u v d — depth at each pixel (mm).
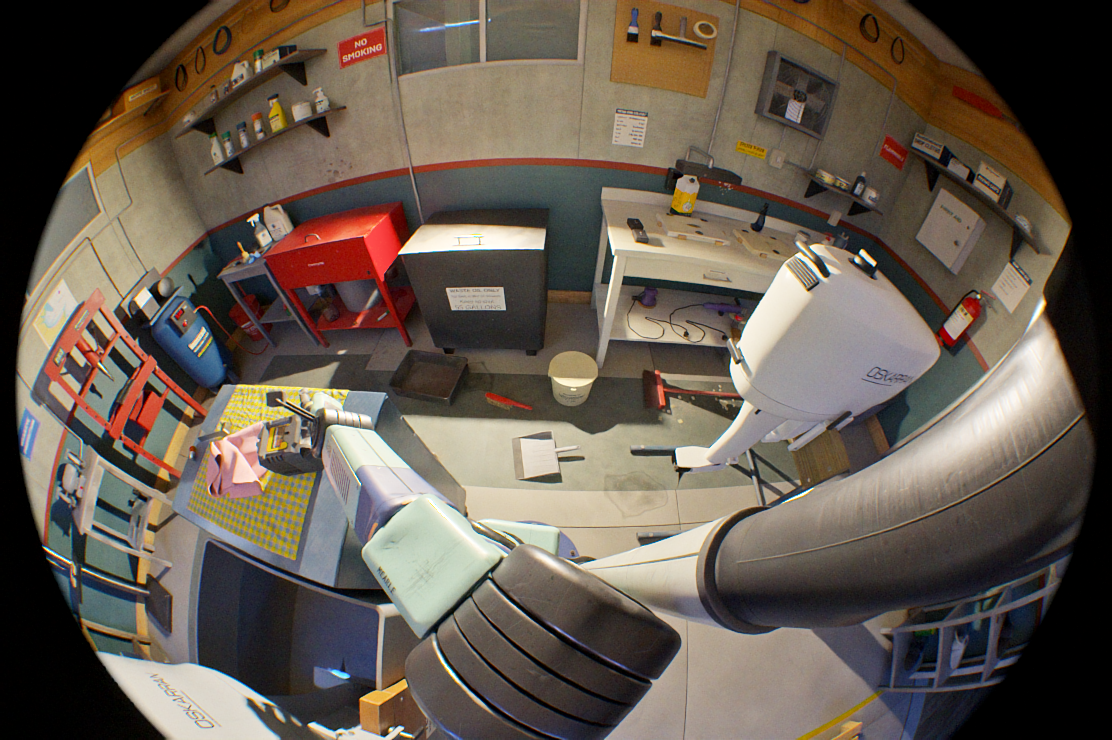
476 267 1403
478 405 1757
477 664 81
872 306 345
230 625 448
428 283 1475
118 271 571
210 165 916
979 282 643
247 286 1967
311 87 794
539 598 100
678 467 1156
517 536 636
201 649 271
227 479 470
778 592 54
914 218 1033
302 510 480
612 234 1302
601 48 849
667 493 1475
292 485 508
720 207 1567
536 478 1512
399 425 734
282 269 1357
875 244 1485
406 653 549
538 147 1356
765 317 509
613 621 91
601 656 83
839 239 1385
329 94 878
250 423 584
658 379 1834
